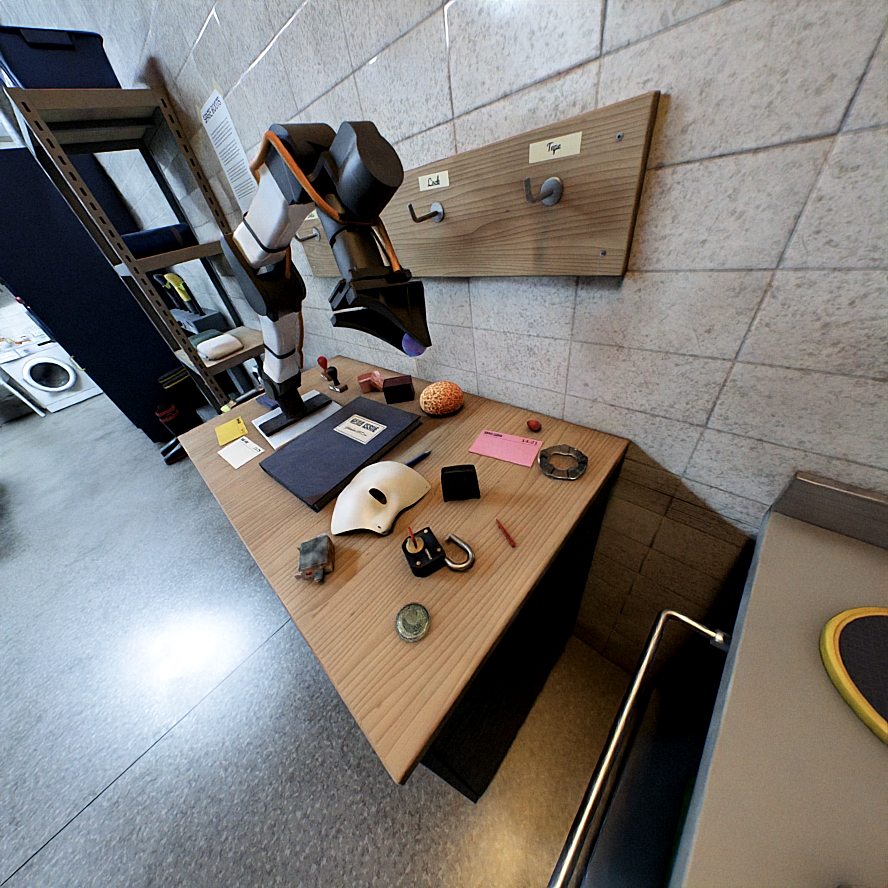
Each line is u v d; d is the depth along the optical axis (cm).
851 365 35.2
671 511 60.5
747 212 34.3
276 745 107.3
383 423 73.5
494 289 60.7
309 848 88.3
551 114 41.1
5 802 109.3
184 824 96.7
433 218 58.8
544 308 55.9
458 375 81.5
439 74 47.4
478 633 37.8
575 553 62.3
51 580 187.0
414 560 43.9
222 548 181.0
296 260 106.1
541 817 84.8
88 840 98.0
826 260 32.5
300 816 93.4
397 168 33.5
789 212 32.4
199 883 87.2
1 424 432.6
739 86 30.5
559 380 61.8
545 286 53.7
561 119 40.7
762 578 40.1
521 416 69.4
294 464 67.6
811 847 25.1
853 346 34.3
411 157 57.7
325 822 91.5
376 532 52.4
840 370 35.9
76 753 116.5
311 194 34.6
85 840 98.1
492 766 80.0
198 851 91.8
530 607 49.4
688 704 81.3
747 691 32.5
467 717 44.1
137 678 133.4
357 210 35.0
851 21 25.4
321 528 55.3
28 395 443.5
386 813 90.6
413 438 70.7
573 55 36.9
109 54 118.4
